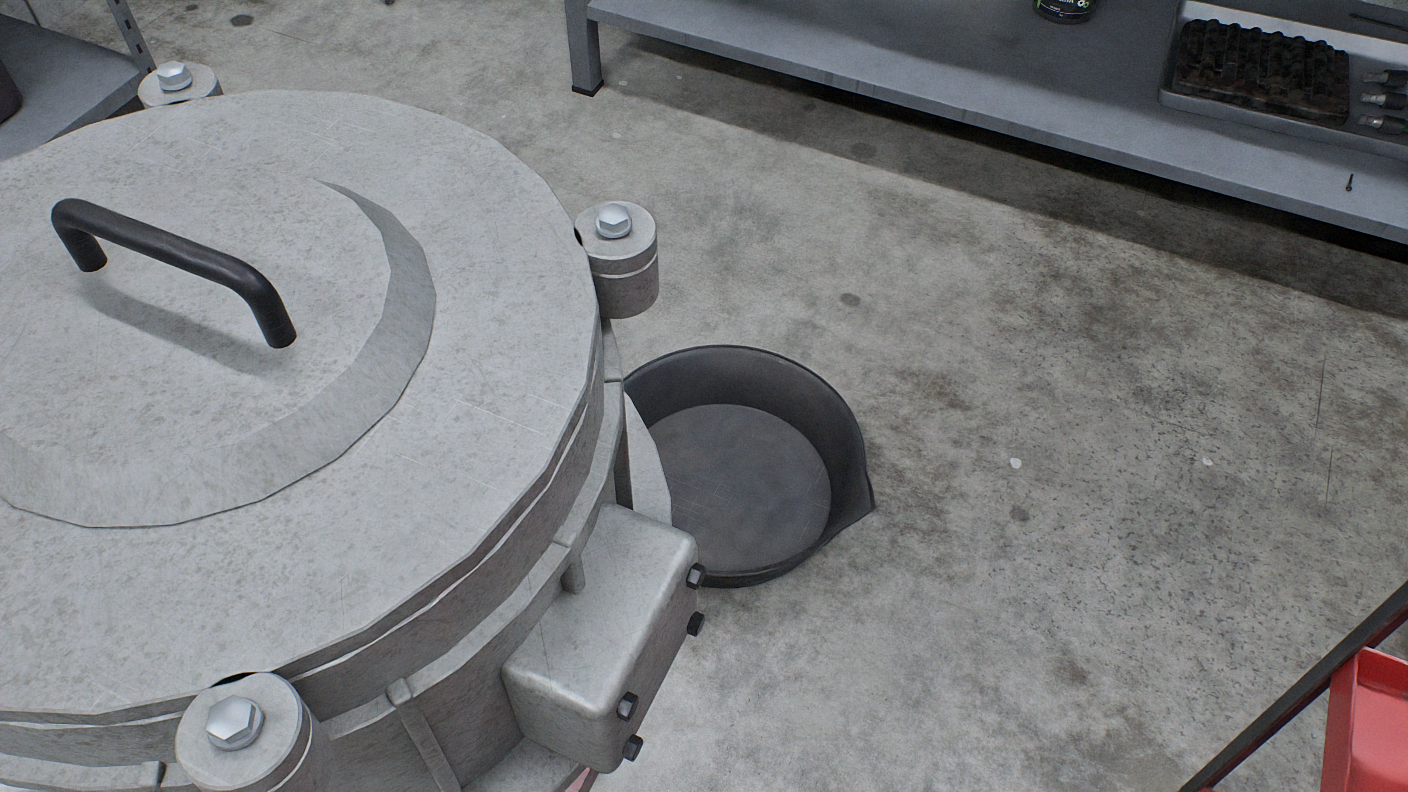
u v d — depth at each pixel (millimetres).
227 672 356
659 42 2255
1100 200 1949
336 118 543
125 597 373
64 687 352
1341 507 1535
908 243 1874
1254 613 1428
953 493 1546
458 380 435
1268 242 1882
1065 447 1599
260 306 403
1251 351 1721
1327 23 1961
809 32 1931
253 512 395
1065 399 1656
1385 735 844
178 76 552
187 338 425
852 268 1834
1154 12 1980
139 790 384
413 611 382
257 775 335
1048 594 1444
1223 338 1738
